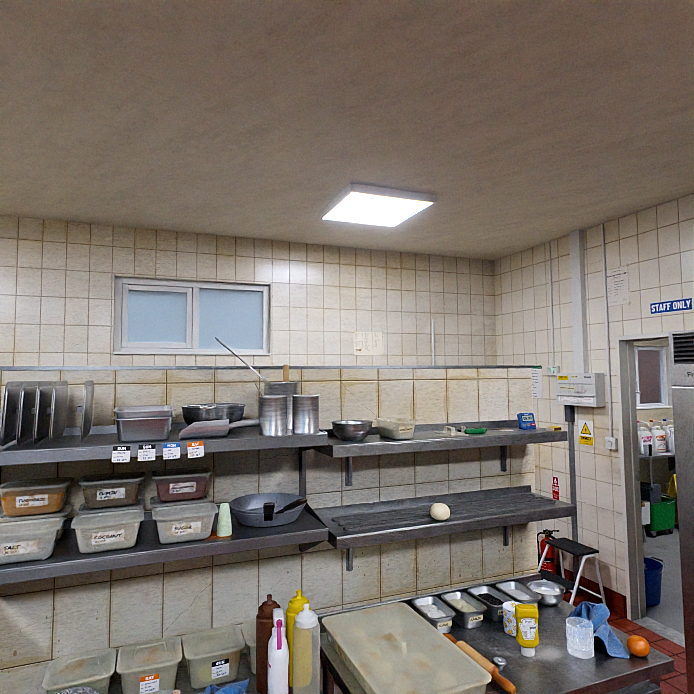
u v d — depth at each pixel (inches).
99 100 84.84
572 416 165.90
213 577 67.49
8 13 64.57
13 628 59.06
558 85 81.61
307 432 61.04
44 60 74.11
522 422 82.45
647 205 140.55
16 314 143.94
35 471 60.83
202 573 66.99
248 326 171.47
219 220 150.38
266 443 58.57
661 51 73.32
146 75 77.91
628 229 148.93
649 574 154.45
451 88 82.13
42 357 145.63
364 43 70.82
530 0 63.03
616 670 61.41
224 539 56.83
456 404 82.99
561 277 172.58
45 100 84.75
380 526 67.84
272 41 70.24
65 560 50.84
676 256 135.36
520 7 64.21
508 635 69.73
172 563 65.74
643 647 63.81
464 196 131.95
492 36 69.63
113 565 52.04
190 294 164.44
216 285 167.21
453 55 73.67
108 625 62.64
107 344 152.02
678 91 83.78
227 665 60.70
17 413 53.58
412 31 68.45
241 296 171.25
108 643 62.56
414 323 190.91
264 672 58.61
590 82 80.88
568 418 166.14
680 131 97.65
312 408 61.49
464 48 72.12
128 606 63.57
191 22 66.37
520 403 87.74
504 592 77.60
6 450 49.67
